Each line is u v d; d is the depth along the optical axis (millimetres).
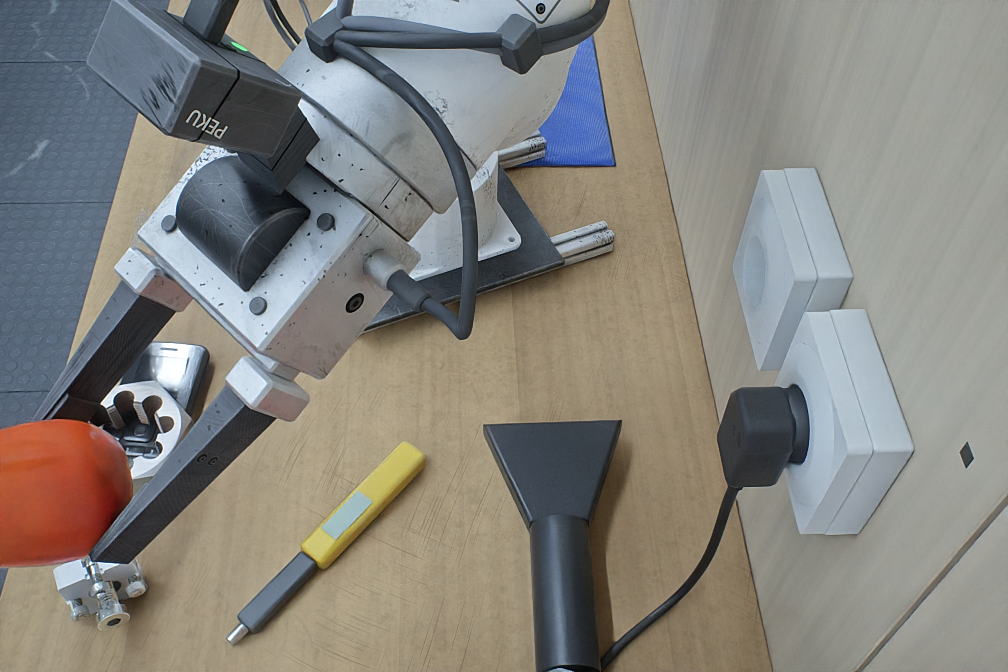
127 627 635
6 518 316
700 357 781
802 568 572
